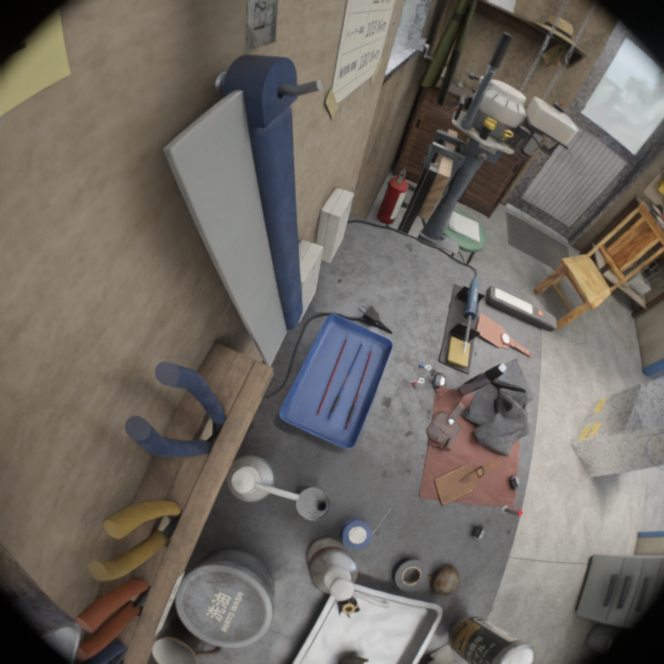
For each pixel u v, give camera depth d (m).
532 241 2.218
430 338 0.665
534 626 0.959
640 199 1.567
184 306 0.195
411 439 0.561
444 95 1.121
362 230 0.777
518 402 0.564
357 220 0.784
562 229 2.314
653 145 1.218
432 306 0.703
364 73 0.325
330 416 0.553
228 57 0.112
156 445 0.134
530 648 0.235
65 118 0.059
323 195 0.439
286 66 0.111
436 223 1.208
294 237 0.235
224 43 0.103
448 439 0.565
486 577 0.446
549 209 2.235
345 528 0.449
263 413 0.545
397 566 0.442
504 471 0.550
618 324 2.025
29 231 0.066
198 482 0.216
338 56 0.225
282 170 0.163
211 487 0.216
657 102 0.950
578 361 1.760
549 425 1.519
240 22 0.101
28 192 0.060
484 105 0.687
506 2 0.918
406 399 0.596
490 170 1.906
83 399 0.120
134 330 0.149
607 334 1.939
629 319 2.096
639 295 1.978
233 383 0.256
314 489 0.410
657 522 1.247
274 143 0.140
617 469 1.189
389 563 0.451
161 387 0.201
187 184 0.106
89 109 0.066
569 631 0.914
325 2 0.149
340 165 0.454
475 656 0.273
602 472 1.297
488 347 0.678
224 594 0.321
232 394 0.252
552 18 0.845
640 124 1.180
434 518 0.497
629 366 1.842
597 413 1.479
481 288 0.755
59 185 0.070
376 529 0.479
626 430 1.092
